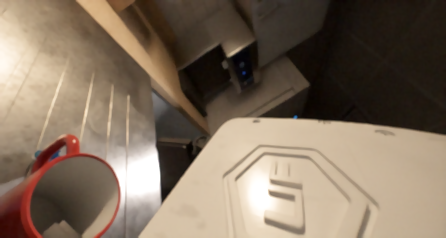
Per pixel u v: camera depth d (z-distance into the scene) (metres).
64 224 0.068
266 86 1.216
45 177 0.148
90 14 0.387
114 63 0.398
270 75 1.245
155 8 0.917
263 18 0.913
